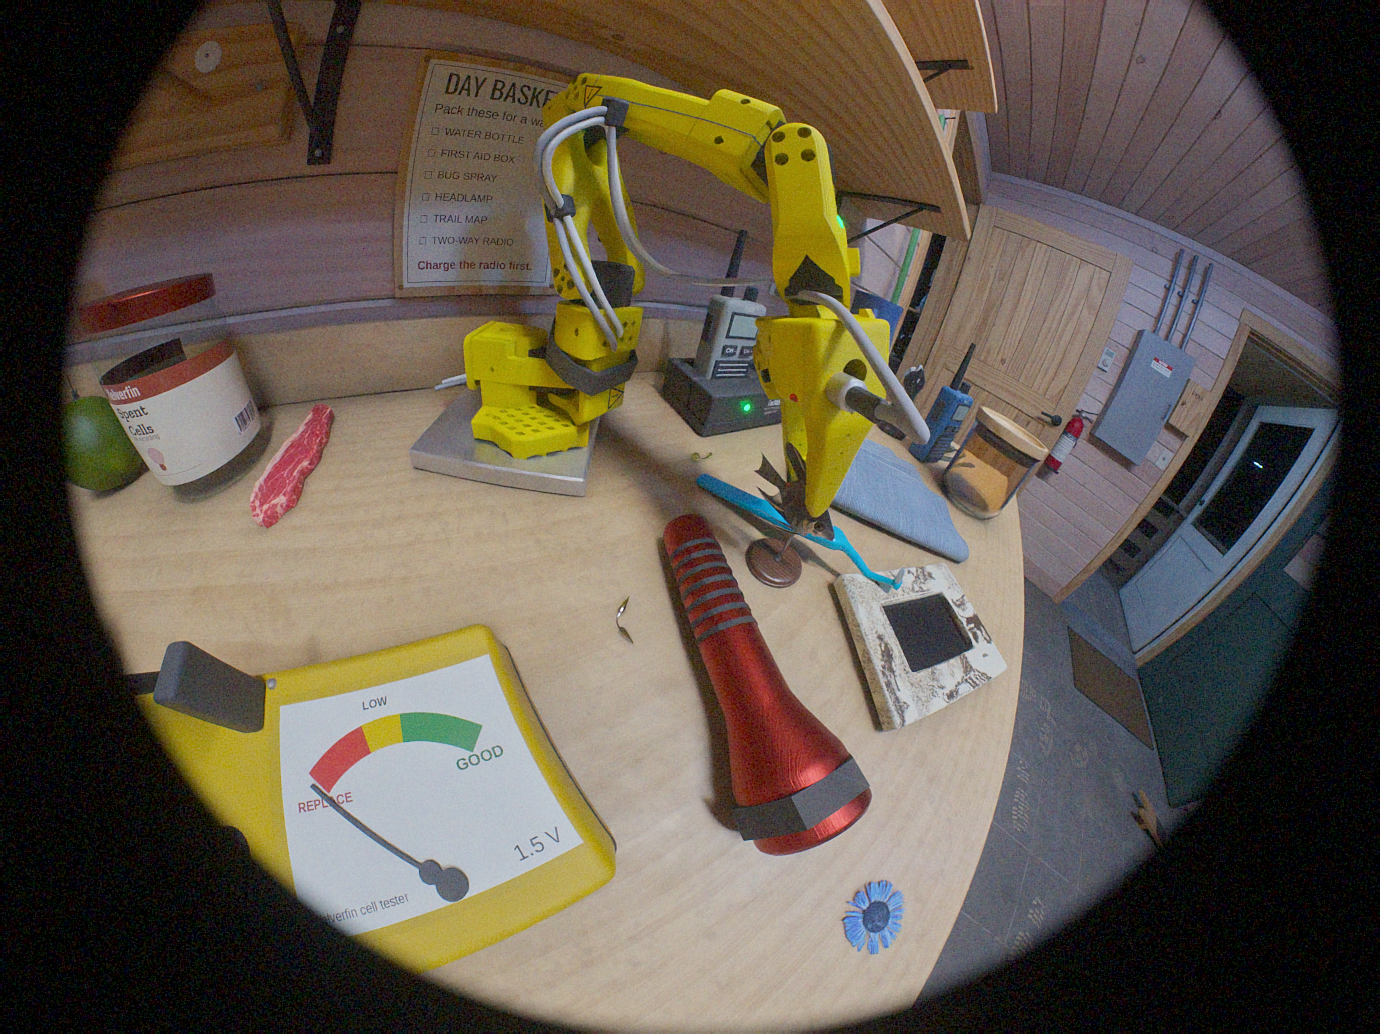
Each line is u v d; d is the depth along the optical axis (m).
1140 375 0.585
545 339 0.197
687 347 0.421
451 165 0.161
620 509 0.190
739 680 0.085
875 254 0.636
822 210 0.087
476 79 0.129
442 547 0.121
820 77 0.166
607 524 0.176
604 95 0.101
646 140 0.146
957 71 0.223
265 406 0.114
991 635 0.124
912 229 0.704
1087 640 0.618
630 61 0.192
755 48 0.150
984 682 0.085
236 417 0.062
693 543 0.146
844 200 0.478
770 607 0.147
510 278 0.249
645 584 0.146
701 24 0.130
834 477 0.121
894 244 0.674
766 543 0.185
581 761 0.061
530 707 0.064
